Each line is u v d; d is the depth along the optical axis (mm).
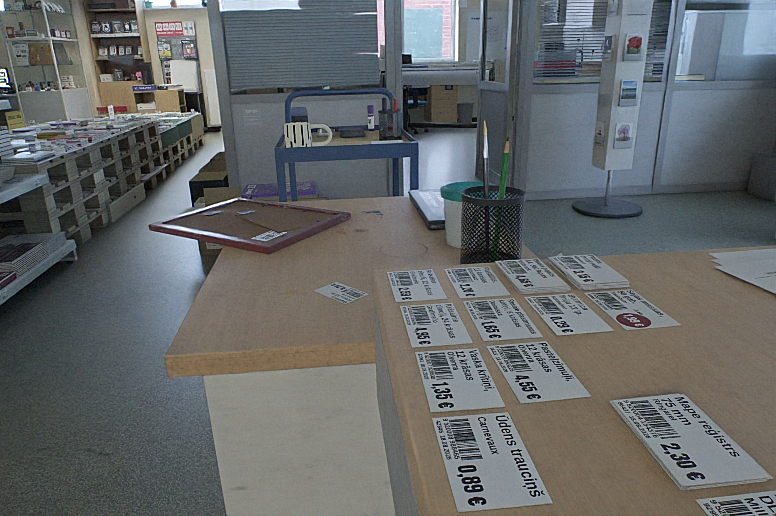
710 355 307
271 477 583
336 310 608
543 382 286
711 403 265
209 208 1007
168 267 3048
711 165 4342
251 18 3665
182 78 8575
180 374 530
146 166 4912
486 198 722
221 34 3631
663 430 243
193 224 919
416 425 256
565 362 305
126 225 3877
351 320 584
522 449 237
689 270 429
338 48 3790
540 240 3333
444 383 287
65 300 2648
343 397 558
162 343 2215
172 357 523
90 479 1488
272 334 558
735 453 227
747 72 4193
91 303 2607
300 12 3688
